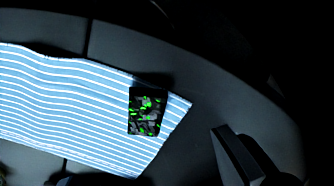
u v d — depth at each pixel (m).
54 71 0.147
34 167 0.280
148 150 0.192
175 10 0.551
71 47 0.133
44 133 0.214
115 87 0.149
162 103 0.135
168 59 0.115
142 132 0.175
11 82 0.173
